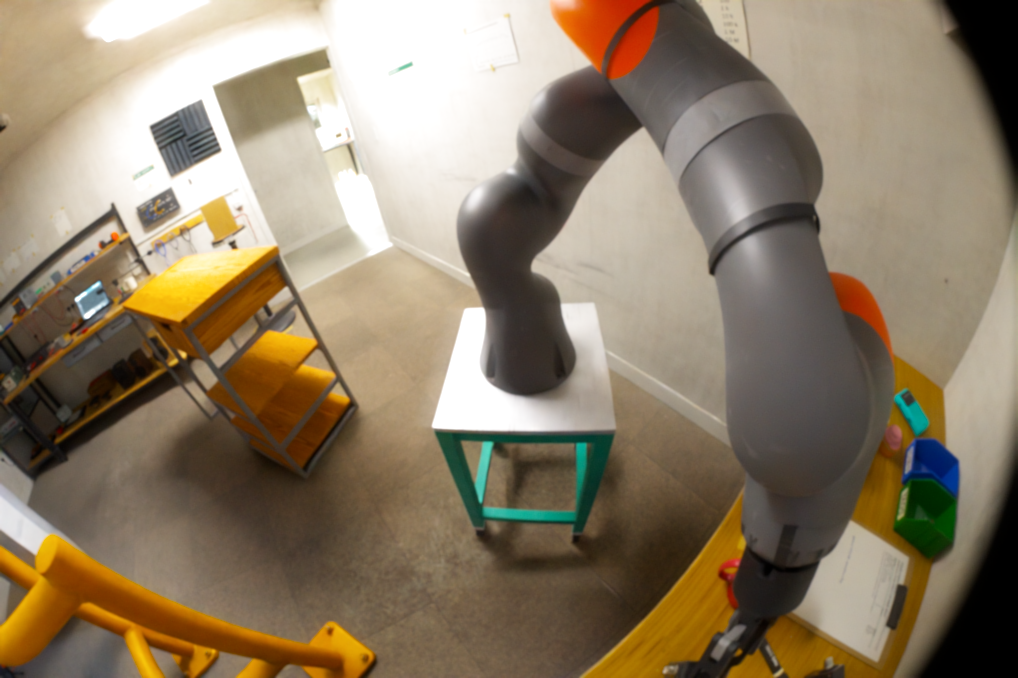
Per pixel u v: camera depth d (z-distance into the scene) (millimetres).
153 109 1955
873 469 228
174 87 1966
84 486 1740
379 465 1528
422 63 1638
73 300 2138
